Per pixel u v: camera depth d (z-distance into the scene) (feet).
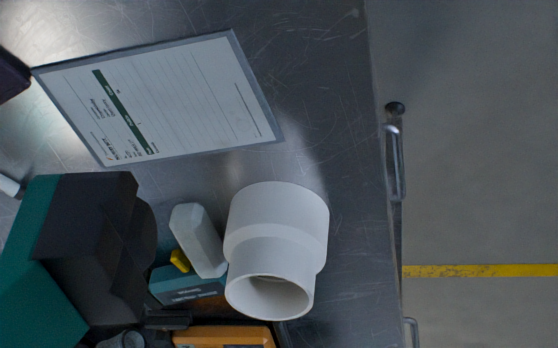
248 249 2.969
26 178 3.244
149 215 0.423
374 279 3.545
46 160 3.143
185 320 3.861
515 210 7.855
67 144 3.057
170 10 2.514
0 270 0.365
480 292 9.006
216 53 2.612
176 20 2.542
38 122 2.978
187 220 3.161
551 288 8.806
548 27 6.154
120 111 2.867
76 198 0.385
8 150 3.120
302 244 2.999
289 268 2.908
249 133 2.886
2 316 0.358
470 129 7.073
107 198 0.381
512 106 6.814
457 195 7.771
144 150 3.016
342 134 2.862
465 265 8.633
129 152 3.034
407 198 7.882
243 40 2.577
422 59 6.522
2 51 2.721
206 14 2.512
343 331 3.917
